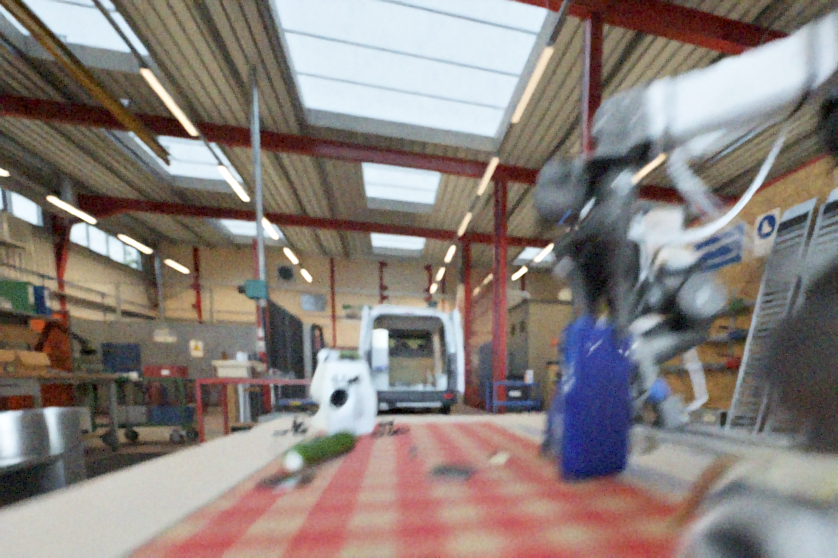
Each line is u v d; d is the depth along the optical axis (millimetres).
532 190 12085
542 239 15801
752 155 10138
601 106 496
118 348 12452
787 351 205
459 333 8406
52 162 10817
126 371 12587
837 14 421
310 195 12685
